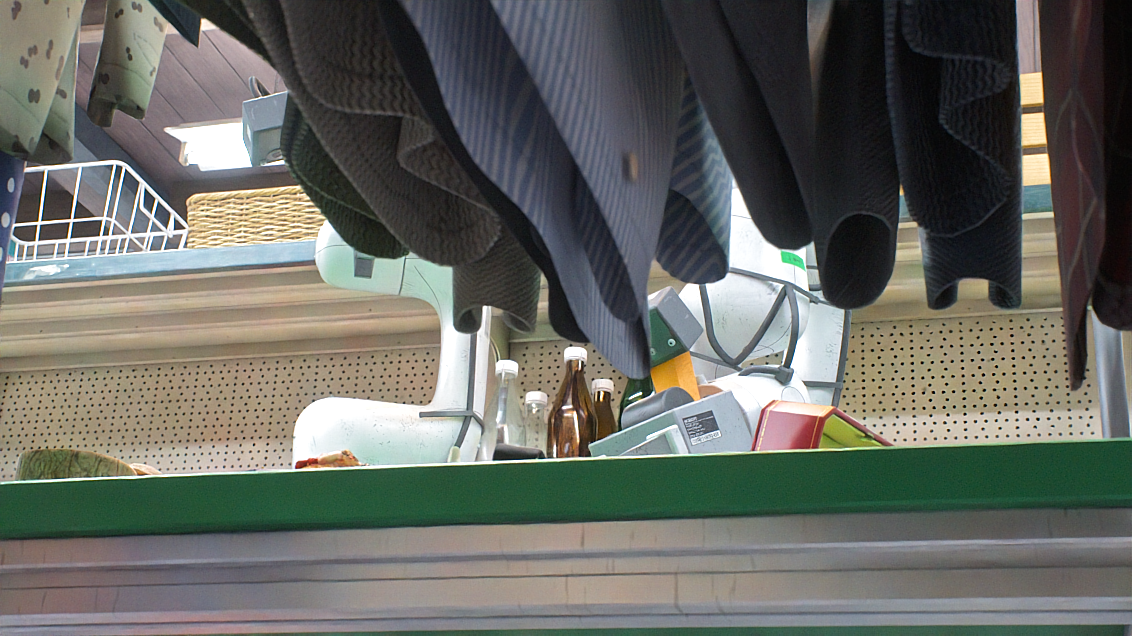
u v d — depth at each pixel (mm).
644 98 621
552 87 492
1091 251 543
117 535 907
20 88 786
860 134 688
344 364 2974
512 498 843
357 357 3066
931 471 793
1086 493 771
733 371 1506
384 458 1631
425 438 1636
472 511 846
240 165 4538
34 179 5789
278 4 608
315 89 635
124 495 902
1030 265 2561
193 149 4510
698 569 825
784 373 1407
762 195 679
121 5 882
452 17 500
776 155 708
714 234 747
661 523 828
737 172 629
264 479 884
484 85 529
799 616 821
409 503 857
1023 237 2459
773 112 643
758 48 634
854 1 711
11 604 906
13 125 783
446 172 721
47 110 818
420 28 467
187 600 880
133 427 3037
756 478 814
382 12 540
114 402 3068
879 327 2911
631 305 652
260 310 2888
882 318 2728
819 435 1137
